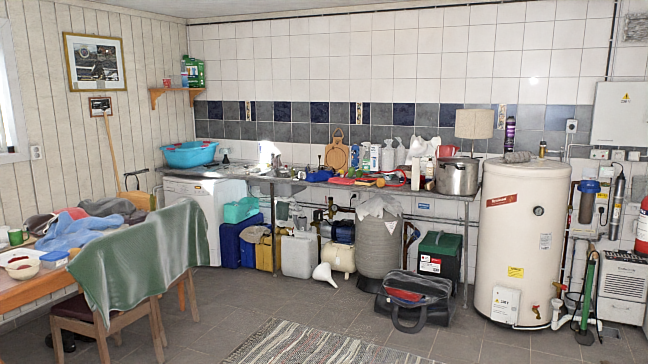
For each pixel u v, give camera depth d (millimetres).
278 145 4441
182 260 3011
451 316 3299
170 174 4561
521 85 3444
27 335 3160
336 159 4145
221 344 3036
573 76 3291
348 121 4086
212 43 4512
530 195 2939
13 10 3065
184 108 4664
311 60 4111
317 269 3913
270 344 3023
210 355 2914
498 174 3039
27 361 2862
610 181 3319
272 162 4336
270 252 4118
